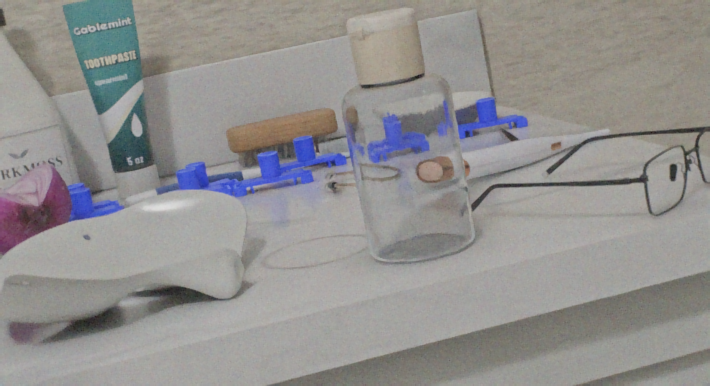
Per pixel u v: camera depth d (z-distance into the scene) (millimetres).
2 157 1002
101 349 629
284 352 622
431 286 635
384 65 668
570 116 1220
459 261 666
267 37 1141
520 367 675
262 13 1137
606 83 1223
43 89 1028
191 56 1128
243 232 751
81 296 638
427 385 664
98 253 754
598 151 878
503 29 1191
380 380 658
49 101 1025
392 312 632
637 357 690
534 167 866
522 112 1104
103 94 1034
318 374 649
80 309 650
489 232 714
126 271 746
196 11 1123
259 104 1132
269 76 1130
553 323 676
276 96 1134
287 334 621
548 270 649
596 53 1216
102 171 1108
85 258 747
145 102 1054
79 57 1033
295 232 806
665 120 1243
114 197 1066
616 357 687
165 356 609
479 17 1184
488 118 1027
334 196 896
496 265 645
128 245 765
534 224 713
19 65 1012
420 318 636
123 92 1037
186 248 759
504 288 644
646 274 662
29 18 1091
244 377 619
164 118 1114
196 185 959
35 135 1009
